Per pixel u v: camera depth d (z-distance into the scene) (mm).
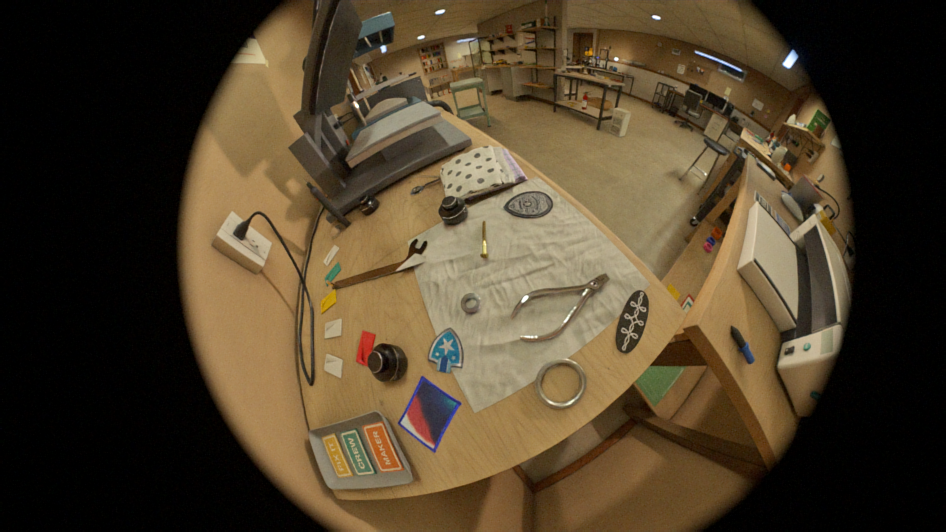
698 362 194
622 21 2061
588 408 144
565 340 189
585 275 231
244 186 124
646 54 2958
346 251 290
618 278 223
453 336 199
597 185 1654
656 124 2798
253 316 108
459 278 242
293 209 292
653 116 3137
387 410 144
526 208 301
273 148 212
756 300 159
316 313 215
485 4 1610
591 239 260
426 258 262
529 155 2022
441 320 211
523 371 174
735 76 1533
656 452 328
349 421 115
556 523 205
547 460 578
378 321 211
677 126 2898
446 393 162
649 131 2520
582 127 2488
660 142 2273
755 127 1612
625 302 205
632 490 224
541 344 189
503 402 157
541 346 188
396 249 280
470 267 250
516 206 306
